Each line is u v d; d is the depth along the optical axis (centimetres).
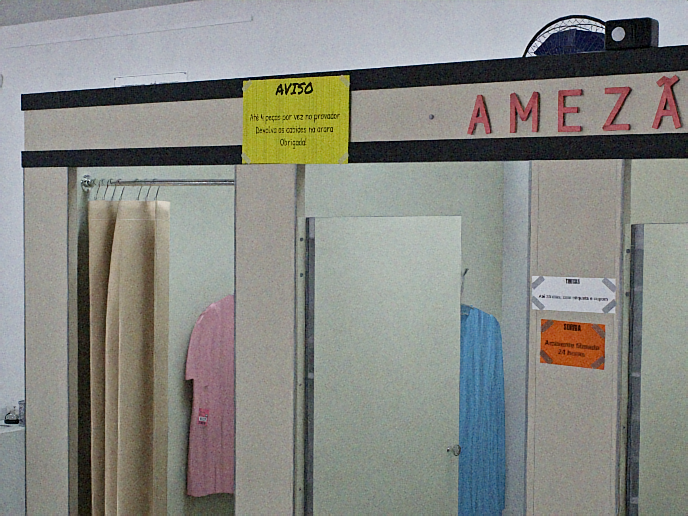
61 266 323.4
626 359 226.8
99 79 468.6
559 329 232.6
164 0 434.3
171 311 363.7
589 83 227.4
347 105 261.6
